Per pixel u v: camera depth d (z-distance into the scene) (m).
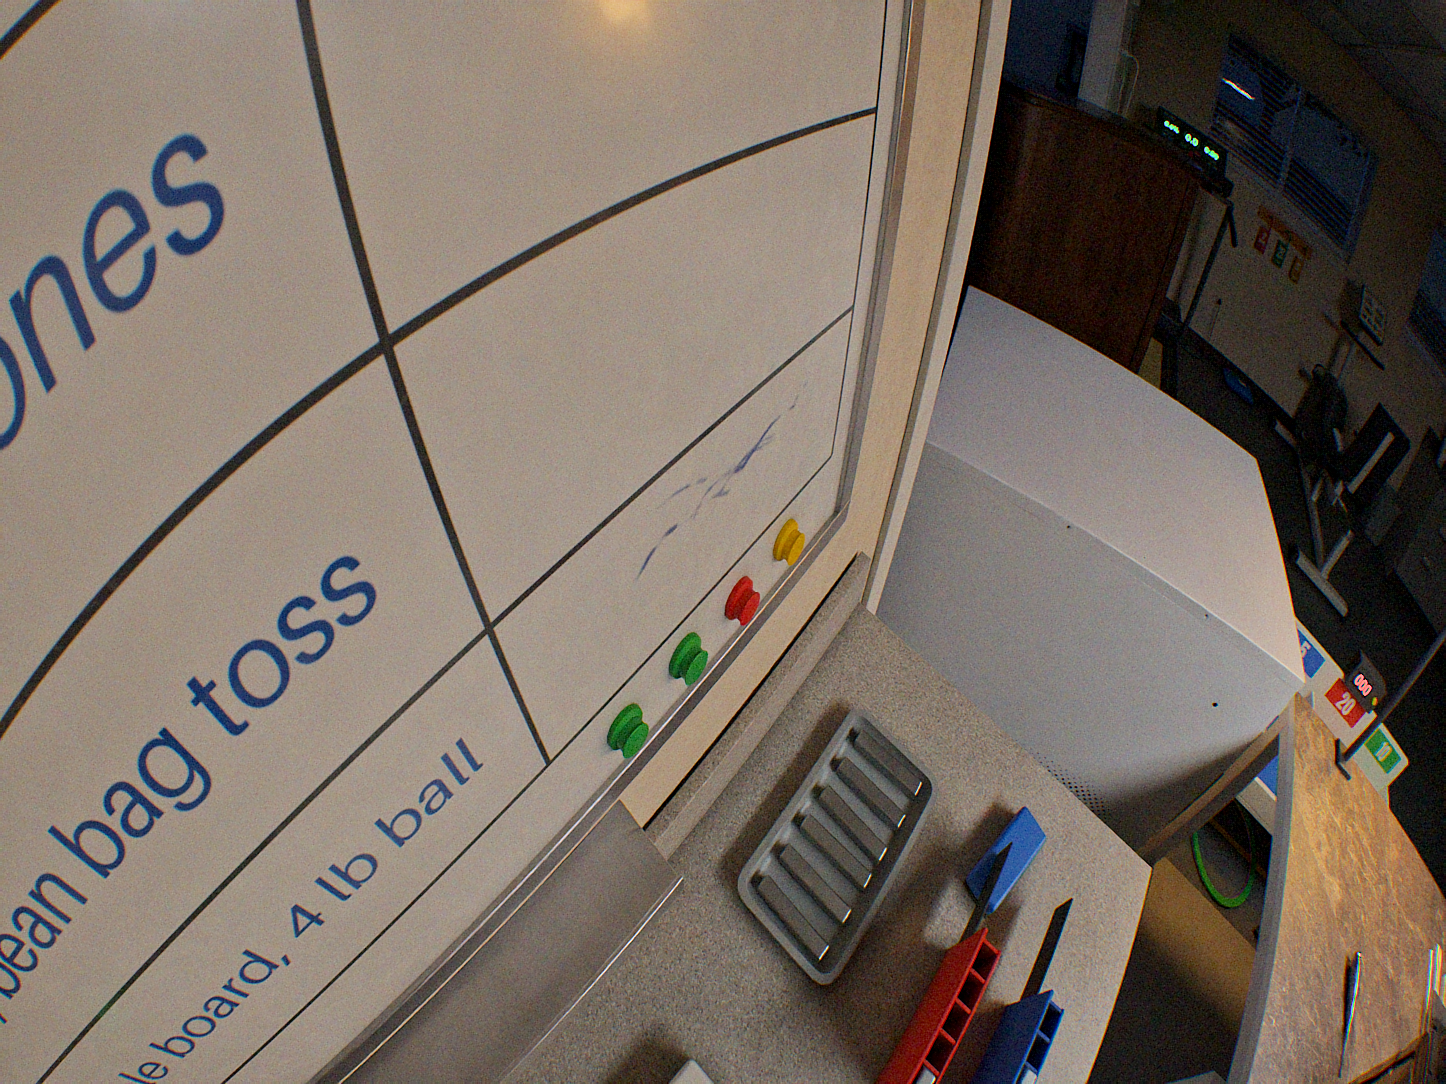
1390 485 1.669
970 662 1.117
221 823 0.139
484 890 0.303
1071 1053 0.408
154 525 0.097
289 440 0.125
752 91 0.206
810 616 0.696
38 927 0.066
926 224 0.480
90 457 0.076
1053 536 0.844
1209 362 2.950
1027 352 1.104
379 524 0.160
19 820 0.062
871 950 0.521
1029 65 3.233
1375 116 0.994
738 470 0.332
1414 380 1.274
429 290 0.143
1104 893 0.508
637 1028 0.485
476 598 0.208
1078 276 1.727
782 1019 0.486
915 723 0.679
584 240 0.179
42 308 0.054
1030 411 0.977
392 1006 0.268
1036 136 1.476
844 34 0.232
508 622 0.229
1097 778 1.022
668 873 0.353
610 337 0.208
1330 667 0.851
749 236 0.247
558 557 0.238
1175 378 2.447
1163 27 2.241
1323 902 0.378
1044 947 0.457
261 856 0.158
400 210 0.126
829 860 0.579
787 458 0.380
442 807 0.240
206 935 0.141
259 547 0.127
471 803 0.258
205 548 0.112
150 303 0.080
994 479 0.872
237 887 0.151
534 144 0.149
